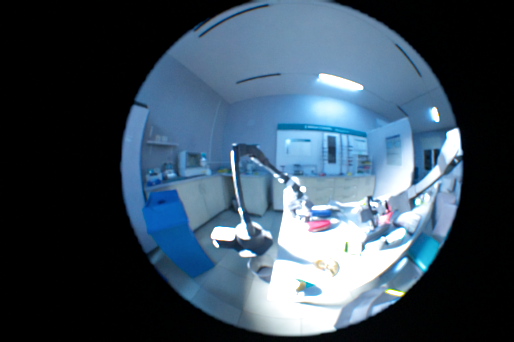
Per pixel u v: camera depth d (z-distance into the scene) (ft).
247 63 2.731
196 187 2.858
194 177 2.859
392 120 6.267
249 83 4.812
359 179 5.740
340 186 5.802
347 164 6.648
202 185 3.300
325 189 5.837
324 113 6.829
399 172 3.251
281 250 0.942
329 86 5.199
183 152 2.396
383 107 5.064
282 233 1.336
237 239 0.894
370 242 0.744
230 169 6.935
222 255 1.691
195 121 3.524
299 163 7.004
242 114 6.994
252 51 1.821
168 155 1.740
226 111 6.808
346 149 6.846
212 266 0.868
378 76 1.990
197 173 3.315
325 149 6.898
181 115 2.086
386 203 0.646
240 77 3.877
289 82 5.230
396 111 4.245
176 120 1.811
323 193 5.854
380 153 5.243
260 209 5.087
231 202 5.786
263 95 6.752
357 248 0.735
